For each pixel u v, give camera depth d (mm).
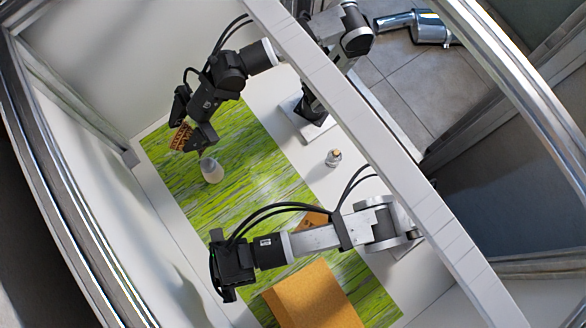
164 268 773
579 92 778
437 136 1913
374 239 675
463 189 1546
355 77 1979
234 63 735
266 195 1095
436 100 1962
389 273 1048
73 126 767
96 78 808
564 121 455
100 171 772
